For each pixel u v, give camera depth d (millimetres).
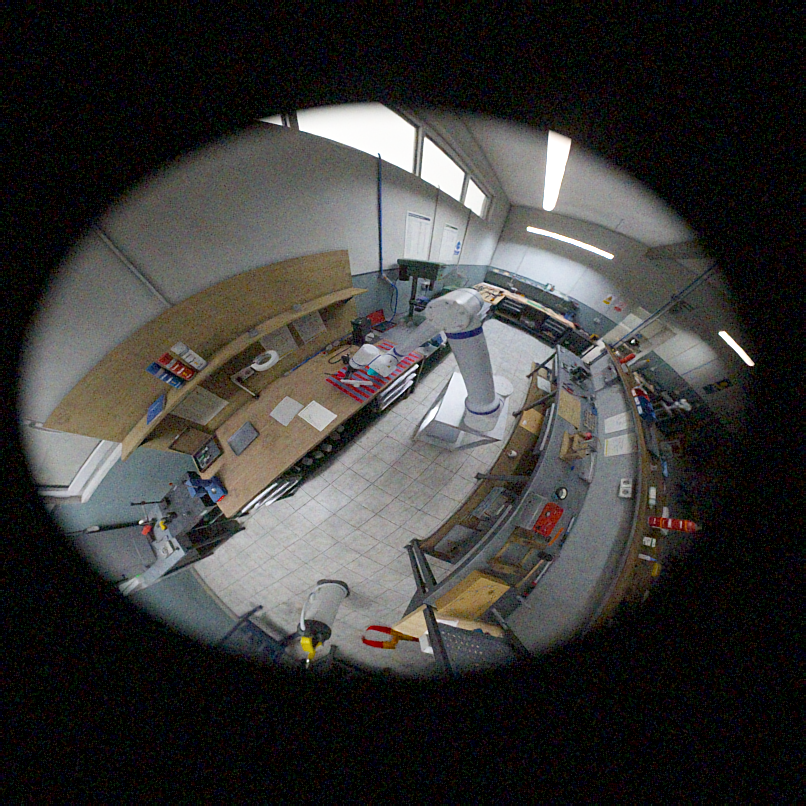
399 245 891
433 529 1113
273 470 728
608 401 821
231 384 799
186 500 479
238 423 884
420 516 1216
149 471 403
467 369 503
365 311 1355
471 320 355
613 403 751
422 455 1621
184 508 437
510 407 1938
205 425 743
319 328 1096
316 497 1317
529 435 1482
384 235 726
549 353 2726
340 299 838
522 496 629
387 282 1219
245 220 220
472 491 1350
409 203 513
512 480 911
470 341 411
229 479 649
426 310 375
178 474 626
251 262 416
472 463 1542
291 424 903
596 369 1154
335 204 351
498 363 2415
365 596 555
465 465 1534
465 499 1301
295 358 1127
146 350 277
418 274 1043
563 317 2334
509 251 1946
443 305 335
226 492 585
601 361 1095
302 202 268
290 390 1046
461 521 1007
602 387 947
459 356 479
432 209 637
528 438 1461
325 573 730
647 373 1387
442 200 564
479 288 2627
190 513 427
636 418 421
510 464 1310
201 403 661
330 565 807
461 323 355
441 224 855
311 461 1377
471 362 469
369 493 1378
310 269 655
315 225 427
